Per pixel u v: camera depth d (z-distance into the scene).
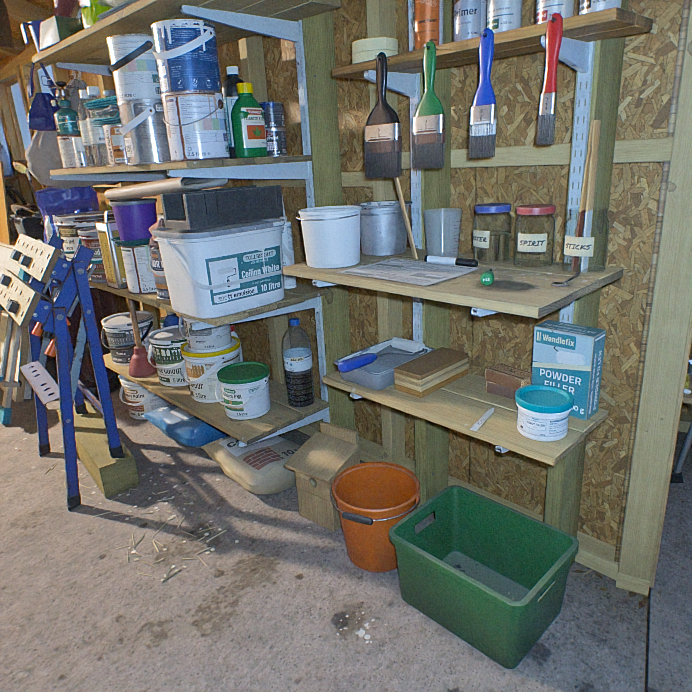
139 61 1.485
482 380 1.430
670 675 1.217
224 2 1.368
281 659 1.311
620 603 1.414
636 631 1.331
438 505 1.540
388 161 1.237
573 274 1.101
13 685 1.284
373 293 1.961
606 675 1.226
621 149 1.200
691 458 2.030
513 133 1.441
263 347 2.565
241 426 1.823
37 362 2.193
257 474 1.883
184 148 1.443
